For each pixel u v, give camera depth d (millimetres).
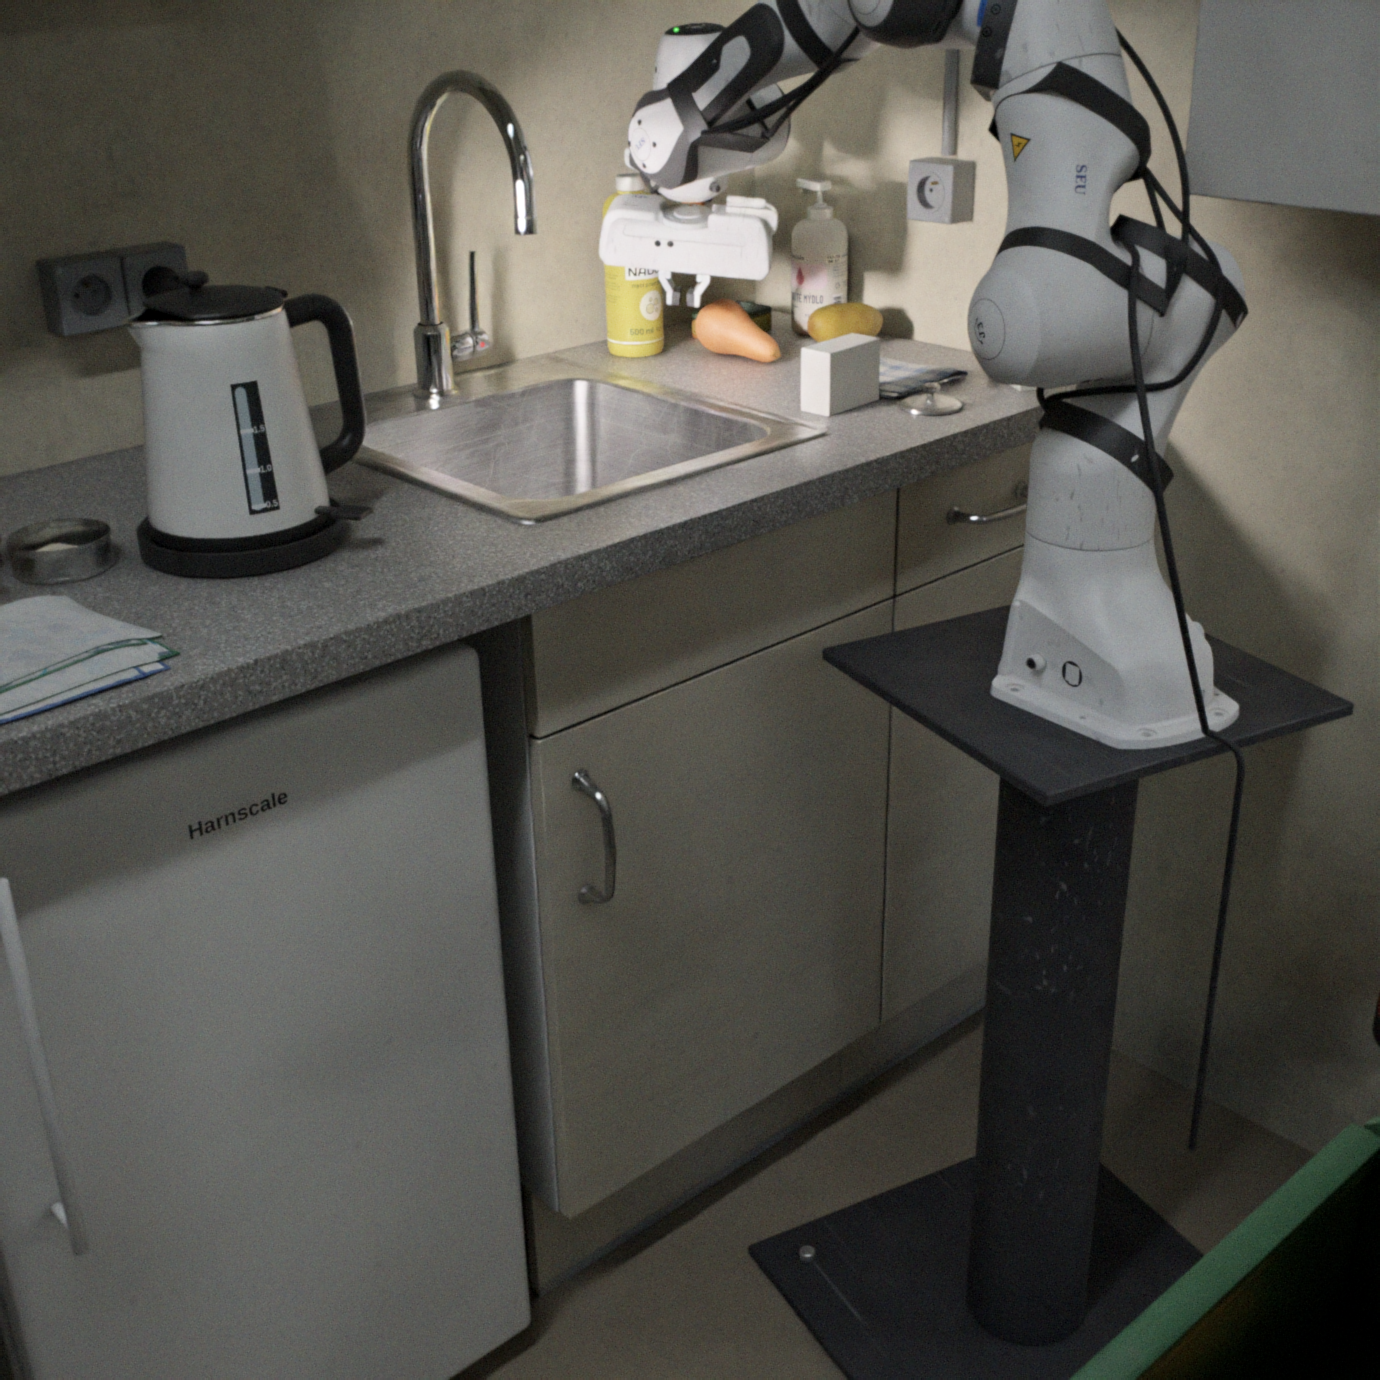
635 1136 1852
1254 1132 2154
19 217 1669
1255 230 1806
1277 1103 2135
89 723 1215
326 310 1504
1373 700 1870
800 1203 2054
